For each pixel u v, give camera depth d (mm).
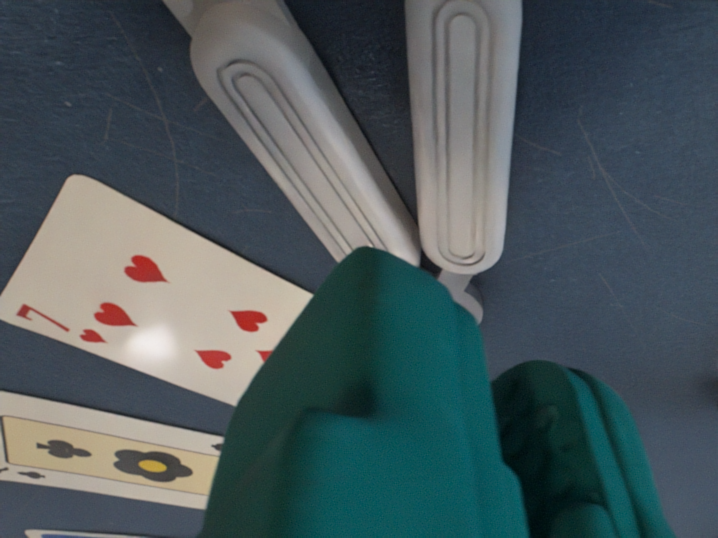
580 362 198
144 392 197
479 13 101
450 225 138
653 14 116
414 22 102
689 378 209
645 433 237
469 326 54
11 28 114
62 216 143
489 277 166
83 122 126
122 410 204
